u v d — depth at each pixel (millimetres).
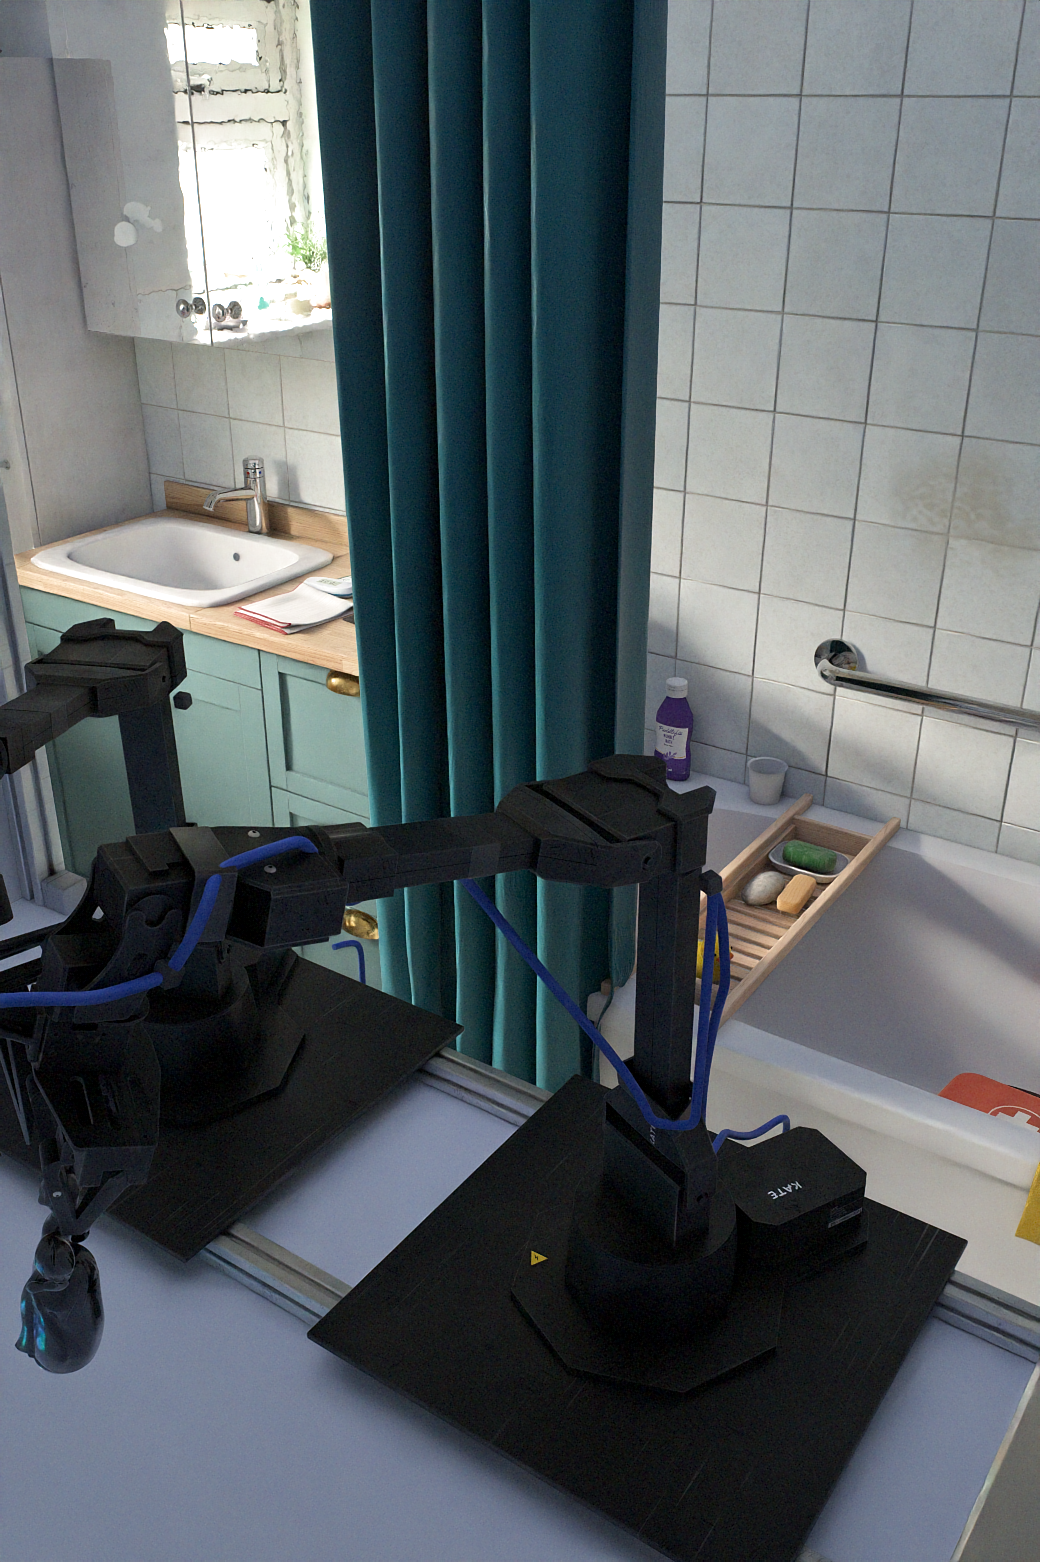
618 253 1509
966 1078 2206
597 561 1652
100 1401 1052
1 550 1507
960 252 1998
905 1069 2429
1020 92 1881
